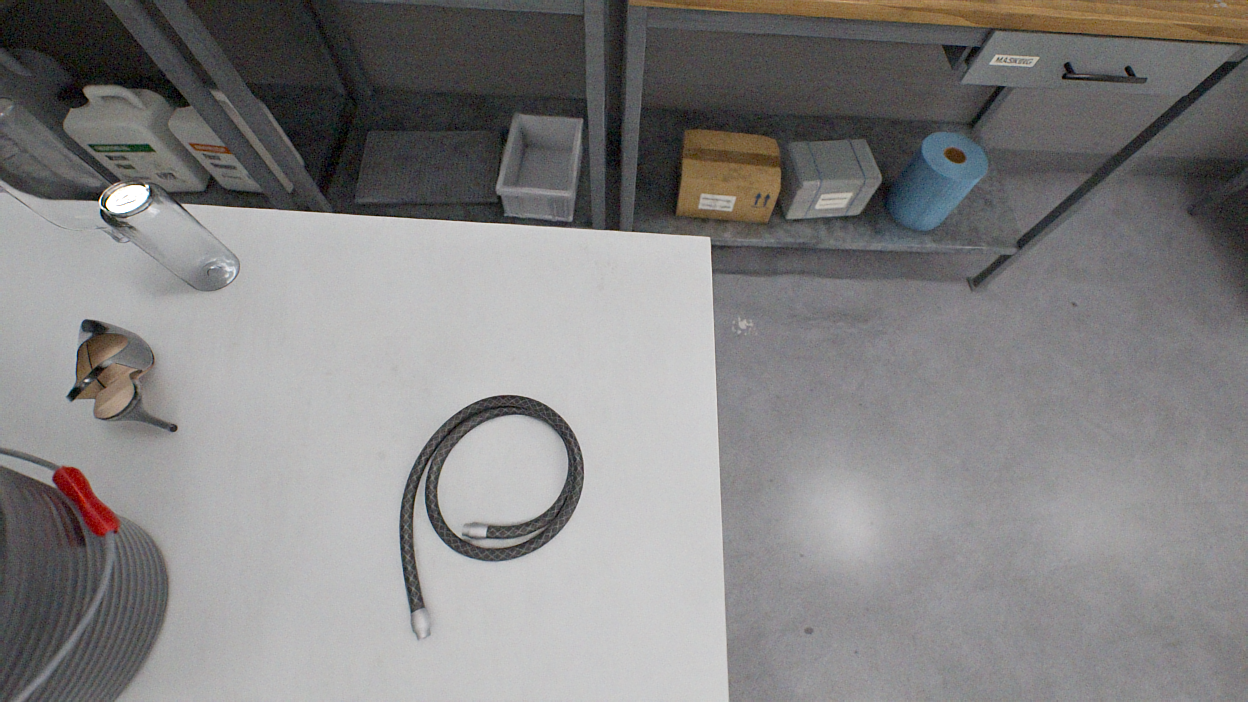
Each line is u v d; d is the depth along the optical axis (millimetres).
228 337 737
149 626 554
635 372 755
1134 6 952
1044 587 1355
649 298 812
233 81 1053
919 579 1343
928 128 1781
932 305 1725
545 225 1466
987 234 1587
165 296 759
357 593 607
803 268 1757
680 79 1667
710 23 945
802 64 1624
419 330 762
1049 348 1681
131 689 554
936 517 1417
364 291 784
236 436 677
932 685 1240
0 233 787
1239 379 1677
